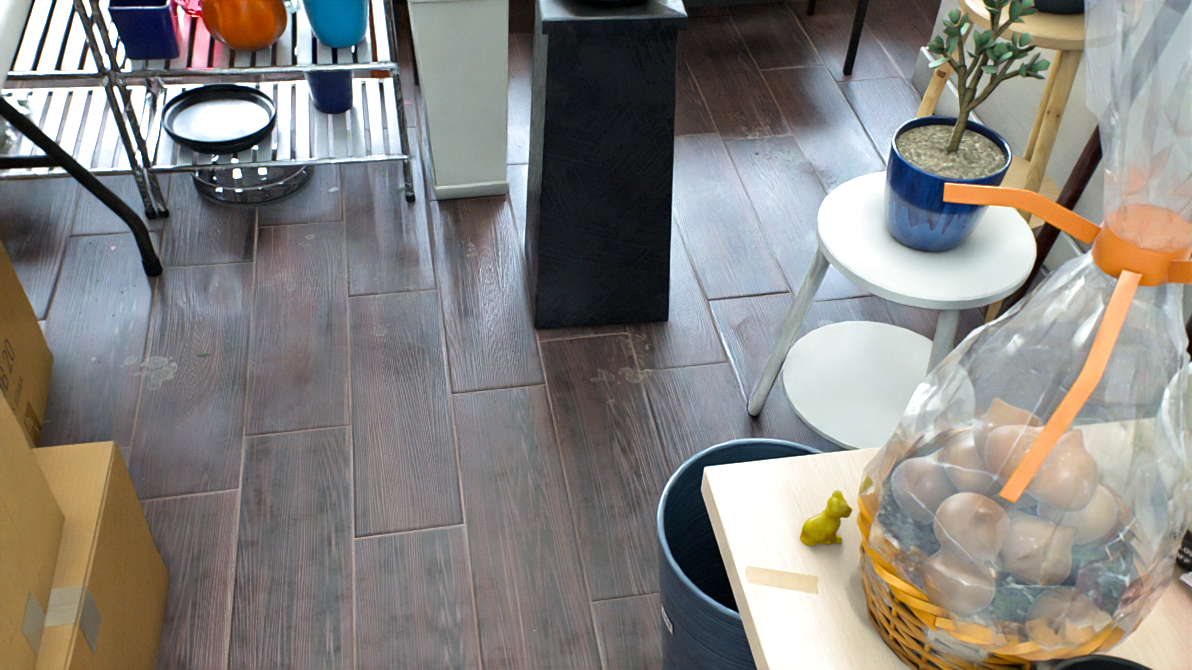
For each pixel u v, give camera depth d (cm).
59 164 189.8
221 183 229.9
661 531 115.1
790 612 73.8
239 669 152.0
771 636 72.5
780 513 79.7
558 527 170.4
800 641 72.3
